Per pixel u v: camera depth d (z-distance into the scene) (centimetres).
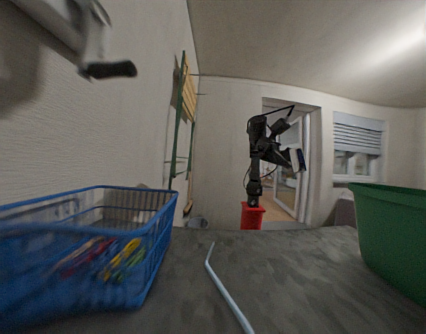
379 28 67.3
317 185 145.4
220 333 7.7
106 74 13.2
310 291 10.7
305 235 22.0
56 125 14.8
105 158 24.7
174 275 12.8
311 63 100.2
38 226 6.9
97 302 8.4
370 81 105.7
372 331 8.4
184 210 103.8
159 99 48.1
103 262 12.0
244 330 7.9
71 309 8.1
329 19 63.8
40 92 12.9
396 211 10.6
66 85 15.3
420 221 9.6
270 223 161.3
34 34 12.5
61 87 14.8
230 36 86.4
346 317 8.8
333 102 141.5
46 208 14.1
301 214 163.5
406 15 64.0
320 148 144.0
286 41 83.6
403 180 142.5
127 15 24.2
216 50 101.6
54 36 13.7
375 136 145.5
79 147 18.6
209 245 19.1
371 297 10.3
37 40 12.6
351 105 142.2
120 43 23.9
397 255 10.9
